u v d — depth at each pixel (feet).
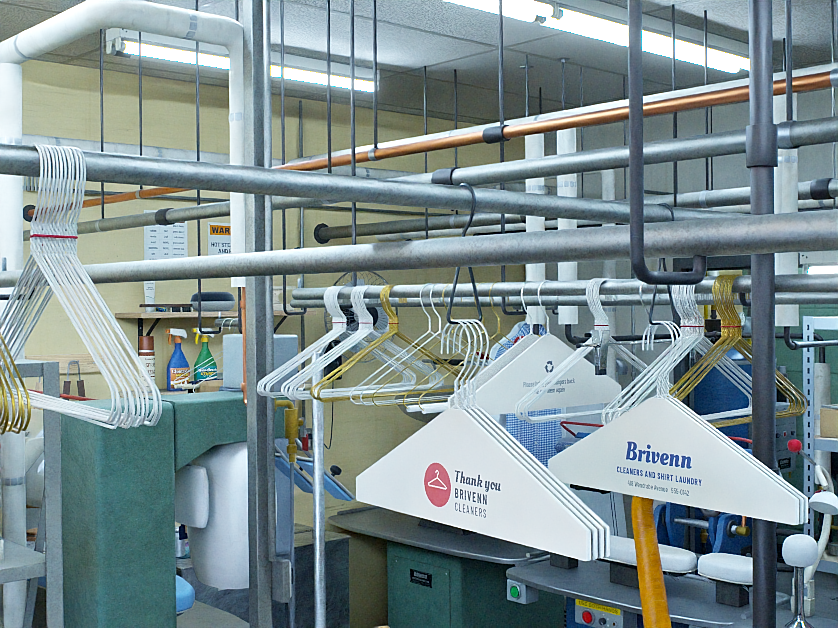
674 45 12.140
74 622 8.688
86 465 8.482
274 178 3.497
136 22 7.805
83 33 7.978
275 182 3.499
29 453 11.703
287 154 17.357
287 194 3.552
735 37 13.718
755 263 5.182
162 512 8.707
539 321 12.883
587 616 12.973
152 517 8.648
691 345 5.548
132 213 15.546
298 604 15.479
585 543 3.422
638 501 5.705
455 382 3.972
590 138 20.631
